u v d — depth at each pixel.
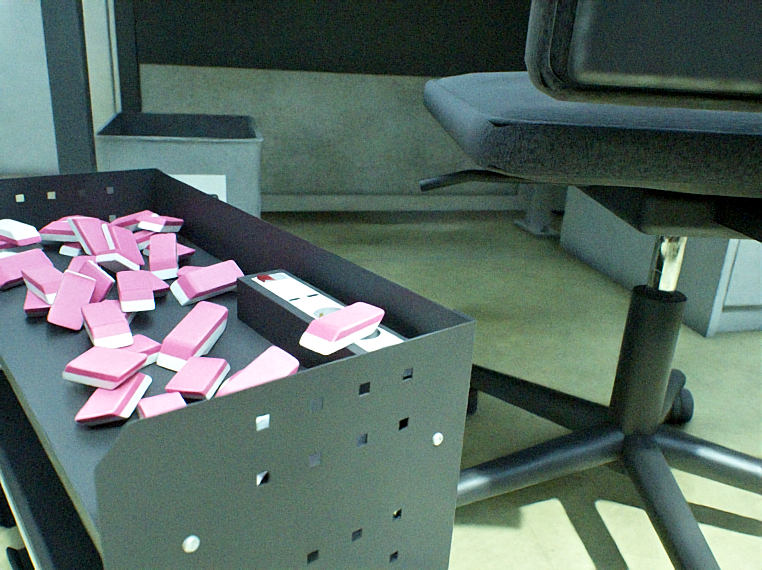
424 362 0.352
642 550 0.710
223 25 1.420
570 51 0.350
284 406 0.301
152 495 0.272
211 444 0.282
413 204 1.804
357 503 0.353
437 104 0.636
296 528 0.330
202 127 1.273
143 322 0.482
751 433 0.944
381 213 2.010
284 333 0.444
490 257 1.655
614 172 0.417
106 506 0.260
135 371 0.371
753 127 0.424
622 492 0.802
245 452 0.295
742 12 0.336
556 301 1.394
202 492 0.287
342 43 1.488
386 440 0.352
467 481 0.661
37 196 0.649
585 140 0.409
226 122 1.280
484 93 0.525
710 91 0.382
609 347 1.192
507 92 0.509
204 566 0.300
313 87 1.655
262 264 0.555
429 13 1.509
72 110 0.816
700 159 0.414
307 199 1.732
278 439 0.305
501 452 0.866
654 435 0.706
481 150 0.425
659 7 0.334
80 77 0.806
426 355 0.351
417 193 1.812
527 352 1.154
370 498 0.358
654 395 0.683
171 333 0.426
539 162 0.413
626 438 0.700
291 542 0.331
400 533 0.385
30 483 0.514
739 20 0.337
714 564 0.565
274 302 0.448
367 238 1.752
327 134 1.703
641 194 0.515
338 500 0.343
